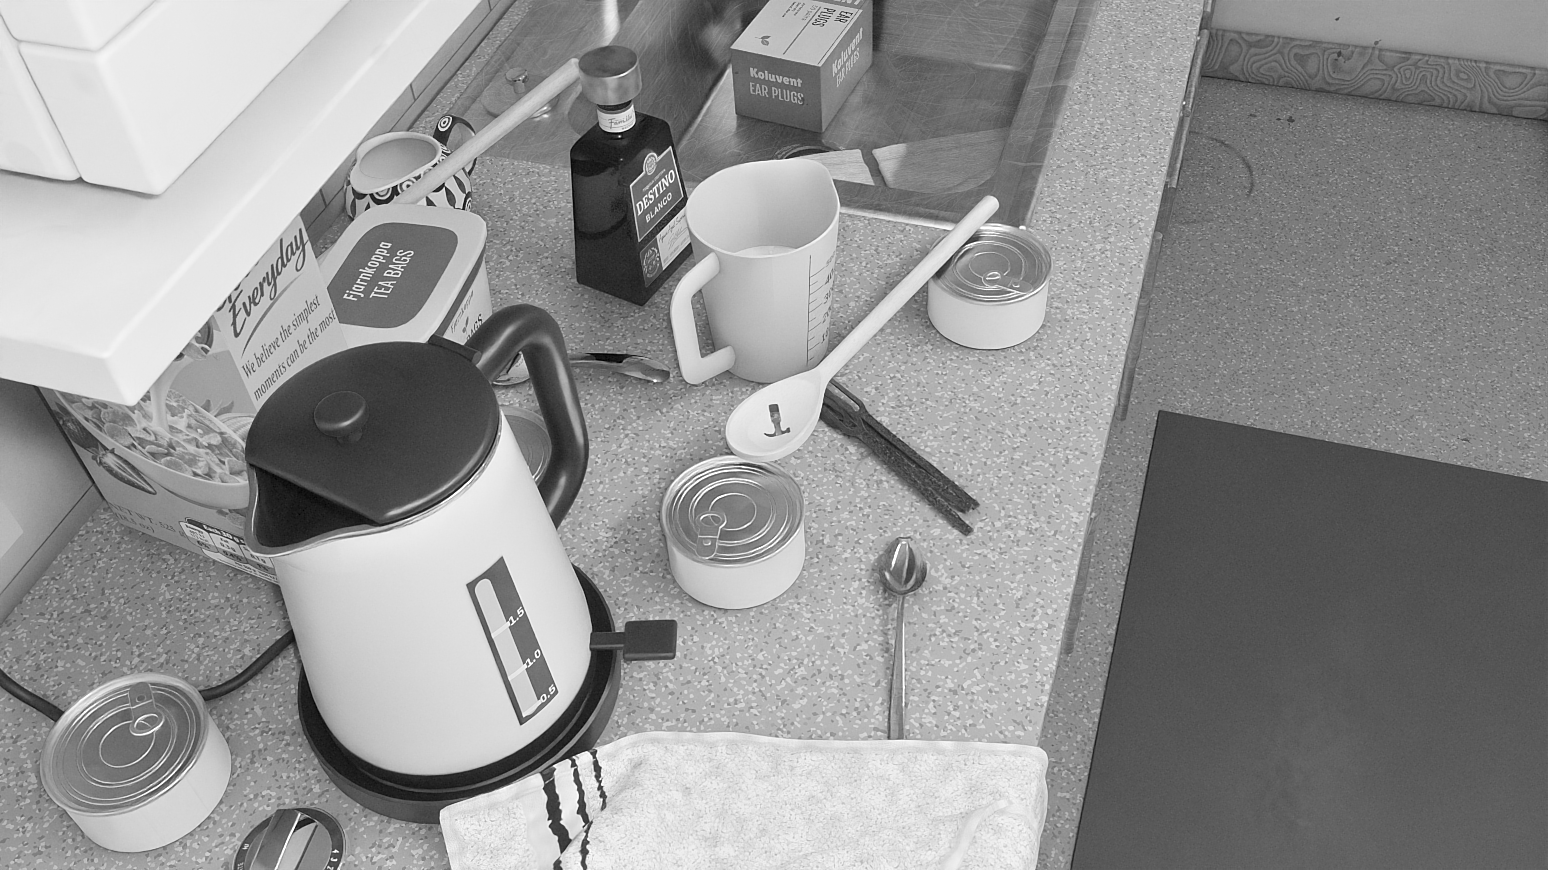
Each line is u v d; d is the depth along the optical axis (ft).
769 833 2.458
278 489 2.350
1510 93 8.657
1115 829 5.658
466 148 3.263
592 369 3.297
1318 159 8.561
